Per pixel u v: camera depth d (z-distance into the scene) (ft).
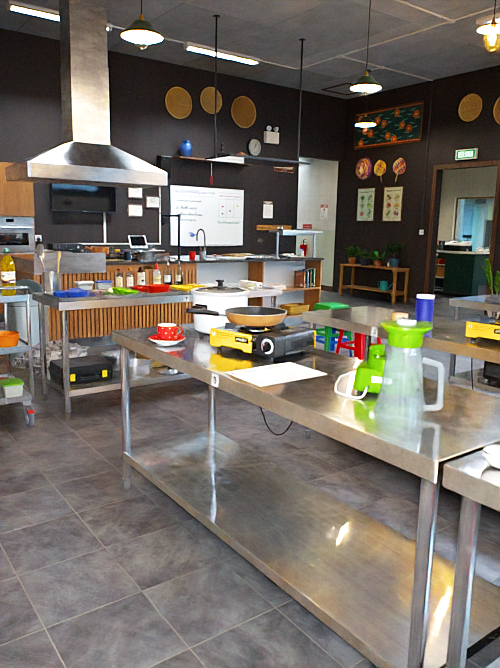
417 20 22.325
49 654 5.767
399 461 4.478
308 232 24.708
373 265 35.474
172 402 13.997
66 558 7.417
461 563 4.199
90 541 7.825
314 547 6.607
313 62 28.334
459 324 10.309
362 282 36.595
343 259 37.774
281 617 6.389
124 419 9.146
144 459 8.964
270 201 34.044
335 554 6.475
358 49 26.113
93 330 19.737
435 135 31.324
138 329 9.133
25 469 10.044
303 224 40.632
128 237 28.239
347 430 4.916
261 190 33.540
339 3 20.805
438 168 31.308
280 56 27.455
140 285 14.822
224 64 29.034
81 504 8.844
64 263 18.717
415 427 4.899
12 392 11.844
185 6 21.417
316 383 6.209
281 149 33.922
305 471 10.217
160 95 28.962
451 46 25.394
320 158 35.880
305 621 6.333
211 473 8.513
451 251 37.249
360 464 10.572
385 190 34.428
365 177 35.503
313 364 7.064
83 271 19.131
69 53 18.932
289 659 5.772
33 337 17.400
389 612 5.516
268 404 5.805
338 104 35.966
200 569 7.245
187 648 5.891
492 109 28.557
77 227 27.546
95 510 8.669
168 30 24.117
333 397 5.711
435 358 19.418
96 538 7.902
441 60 27.525
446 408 5.439
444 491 9.556
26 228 24.118
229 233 32.633
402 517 8.663
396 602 5.666
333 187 37.936
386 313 11.450
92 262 19.264
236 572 7.199
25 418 12.061
